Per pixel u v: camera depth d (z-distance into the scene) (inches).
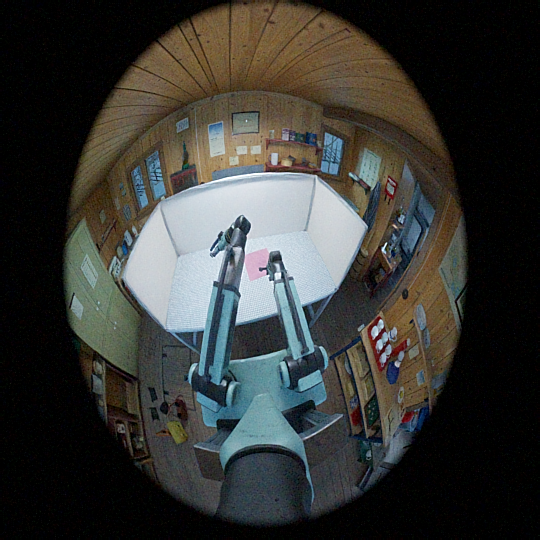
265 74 20.11
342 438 4.76
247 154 58.93
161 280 33.77
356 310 69.18
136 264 20.50
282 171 69.44
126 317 37.91
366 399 24.27
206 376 11.12
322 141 59.00
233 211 46.22
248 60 11.61
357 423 23.66
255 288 42.27
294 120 50.33
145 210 53.16
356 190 72.53
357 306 70.79
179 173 51.94
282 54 8.96
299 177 43.90
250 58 10.80
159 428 17.99
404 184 32.05
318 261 49.67
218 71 13.83
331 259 44.37
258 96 39.03
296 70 15.29
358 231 29.18
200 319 34.90
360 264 73.45
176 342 55.11
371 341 29.70
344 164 70.45
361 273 80.59
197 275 44.21
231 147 54.26
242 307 38.29
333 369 50.56
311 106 44.39
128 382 19.73
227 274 16.90
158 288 31.18
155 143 33.40
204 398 10.75
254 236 55.85
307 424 10.21
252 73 19.12
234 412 14.00
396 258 56.22
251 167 63.07
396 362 18.74
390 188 39.97
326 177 75.89
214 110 38.45
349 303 72.64
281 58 10.65
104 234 25.06
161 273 34.28
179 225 41.85
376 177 49.97
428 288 10.77
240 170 62.56
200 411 36.15
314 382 12.20
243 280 43.89
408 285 21.45
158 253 33.20
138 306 54.77
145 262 25.09
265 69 16.81
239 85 27.94
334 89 18.45
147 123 18.51
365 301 72.33
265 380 17.77
